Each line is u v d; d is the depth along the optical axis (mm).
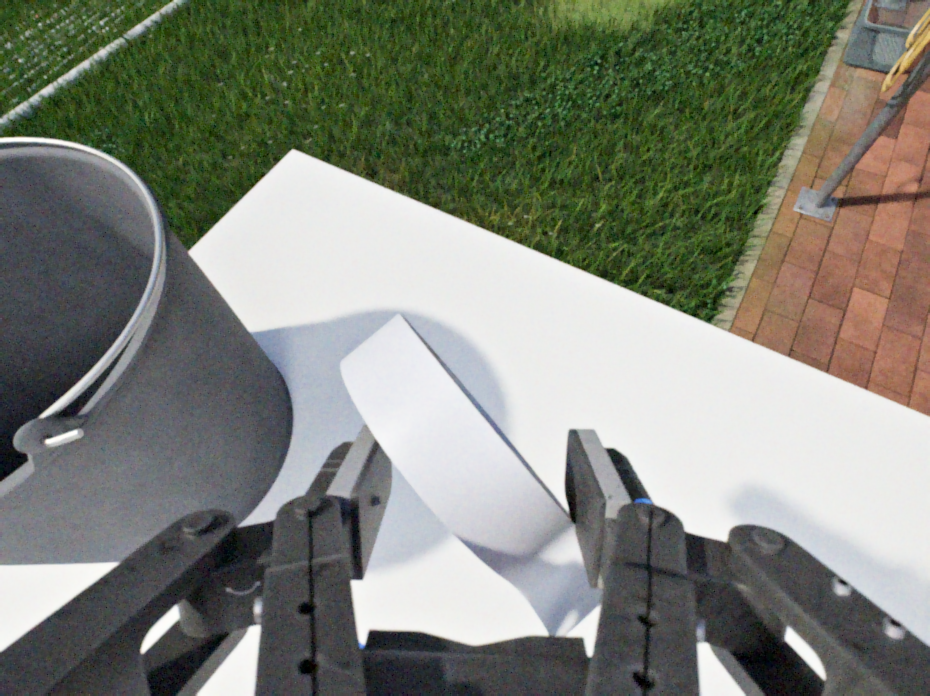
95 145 2059
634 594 68
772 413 499
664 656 58
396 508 482
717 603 85
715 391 514
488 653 67
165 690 79
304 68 2155
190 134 1985
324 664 57
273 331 587
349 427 525
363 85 2160
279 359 569
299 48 2249
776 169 1786
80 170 366
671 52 2051
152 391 299
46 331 483
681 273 1595
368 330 578
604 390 523
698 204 1721
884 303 1497
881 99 1900
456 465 109
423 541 467
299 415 535
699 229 1671
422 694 60
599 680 55
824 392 505
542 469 490
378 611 442
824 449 479
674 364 531
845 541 441
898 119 1840
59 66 2232
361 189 684
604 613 64
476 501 110
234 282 625
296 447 519
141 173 1942
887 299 1502
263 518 487
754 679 82
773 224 1674
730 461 480
